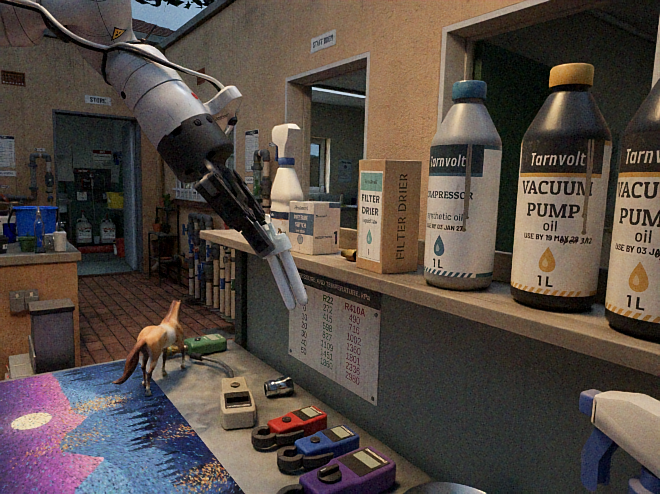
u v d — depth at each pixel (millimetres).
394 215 675
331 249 860
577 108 474
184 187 5592
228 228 4292
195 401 923
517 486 608
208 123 536
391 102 2720
